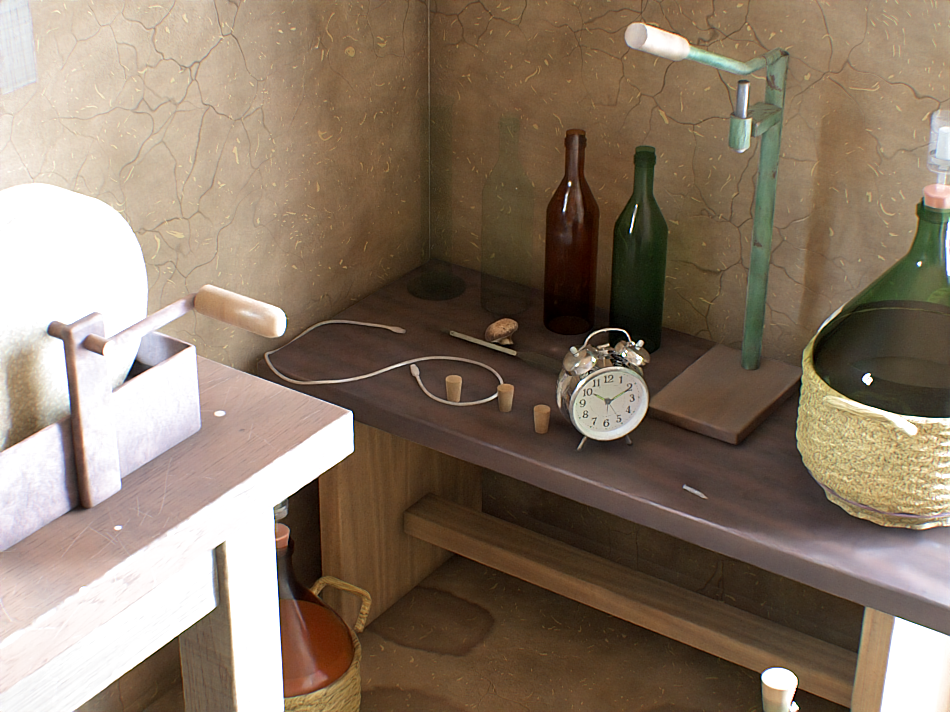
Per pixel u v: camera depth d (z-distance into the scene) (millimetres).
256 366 2561
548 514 2938
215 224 2397
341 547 2616
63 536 1450
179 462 1553
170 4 2207
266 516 1652
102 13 2114
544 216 2706
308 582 2828
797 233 2465
